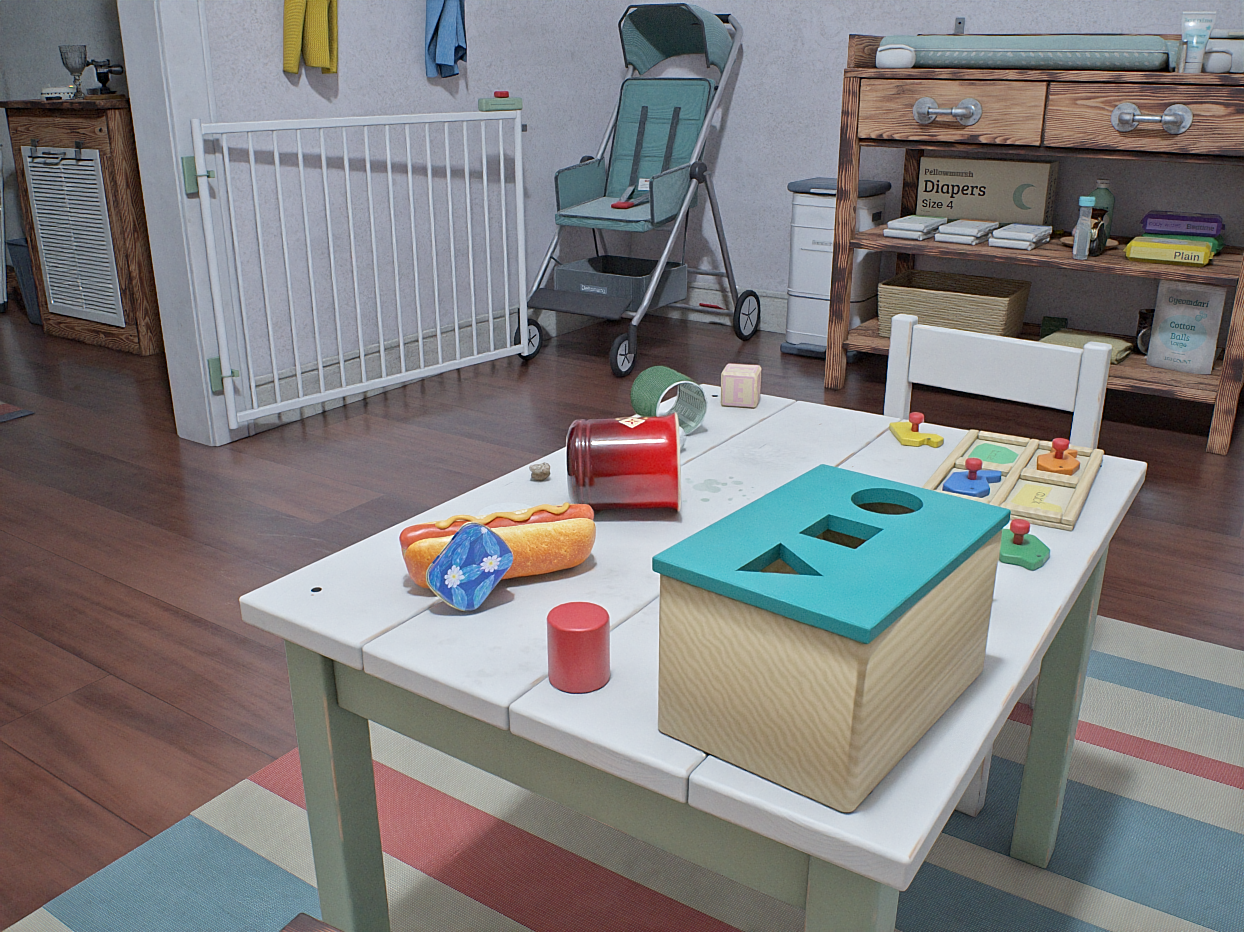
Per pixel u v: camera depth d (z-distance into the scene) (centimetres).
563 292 326.6
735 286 350.8
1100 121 247.5
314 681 81.5
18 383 312.7
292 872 121.0
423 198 302.9
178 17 228.6
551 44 335.9
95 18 348.9
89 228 337.1
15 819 129.3
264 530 212.2
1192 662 163.8
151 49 229.5
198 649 168.5
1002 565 85.5
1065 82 260.5
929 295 293.3
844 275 293.6
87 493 230.7
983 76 258.6
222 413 258.6
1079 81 272.9
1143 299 304.6
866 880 57.8
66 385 310.4
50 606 181.7
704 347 351.2
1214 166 284.8
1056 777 117.0
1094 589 108.7
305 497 228.6
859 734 55.1
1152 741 144.4
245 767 139.9
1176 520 216.7
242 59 245.5
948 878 120.1
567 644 66.8
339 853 86.9
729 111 358.5
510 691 68.2
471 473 242.2
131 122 322.2
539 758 71.2
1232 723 148.2
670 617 60.8
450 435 267.2
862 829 55.7
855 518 65.1
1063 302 317.1
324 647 76.0
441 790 135.1
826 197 320.0
